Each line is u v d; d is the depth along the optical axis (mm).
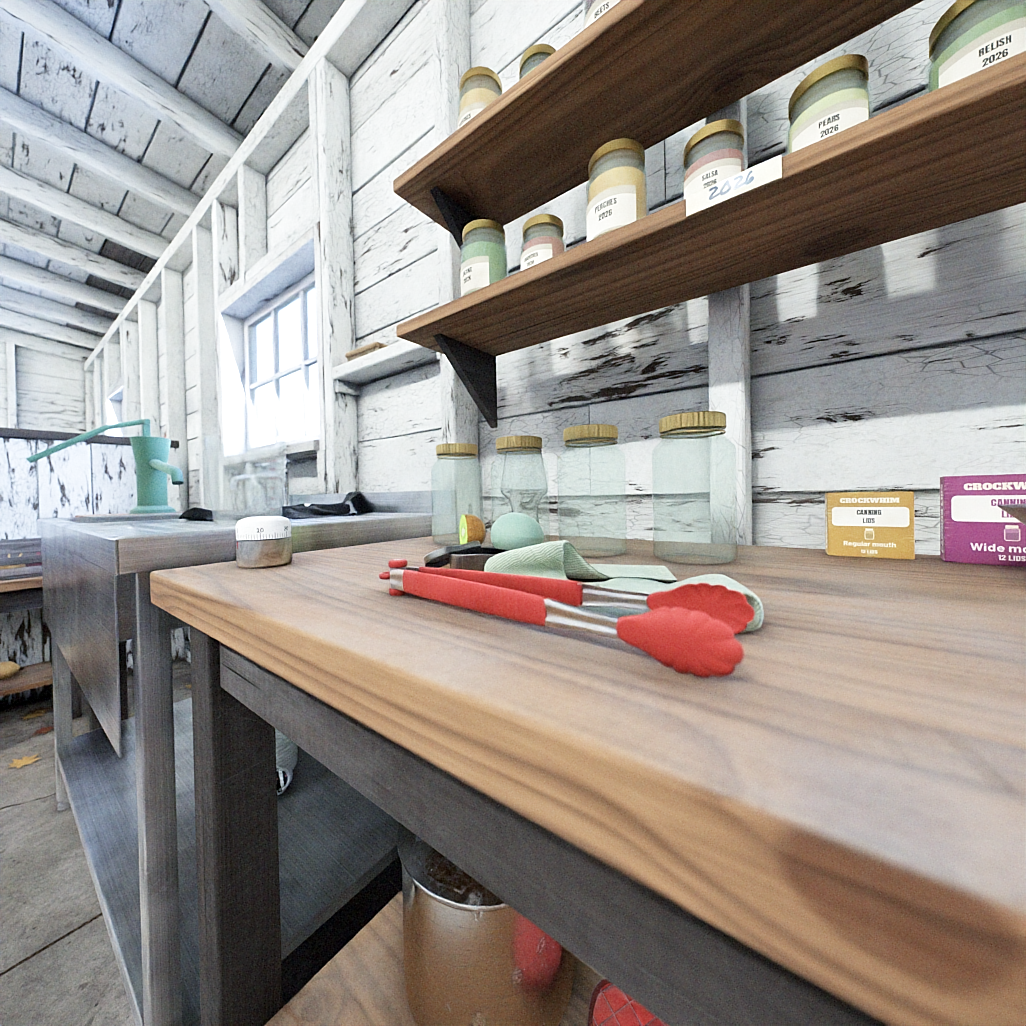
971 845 94
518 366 1002
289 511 1010
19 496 1901
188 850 860
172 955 561
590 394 885
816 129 445
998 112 339
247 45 1523
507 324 740
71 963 829
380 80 1312
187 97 1713
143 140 1929
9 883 1008
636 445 823
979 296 539
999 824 99
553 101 609
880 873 91
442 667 197
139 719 539
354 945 581
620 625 202
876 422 604
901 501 464
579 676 184
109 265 2835
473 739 167
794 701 159
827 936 97
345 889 769
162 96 1646
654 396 799
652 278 591
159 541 545
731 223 473
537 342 831
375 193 1342
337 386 1349
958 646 209
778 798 109
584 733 140
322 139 1351
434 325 738
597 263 550
